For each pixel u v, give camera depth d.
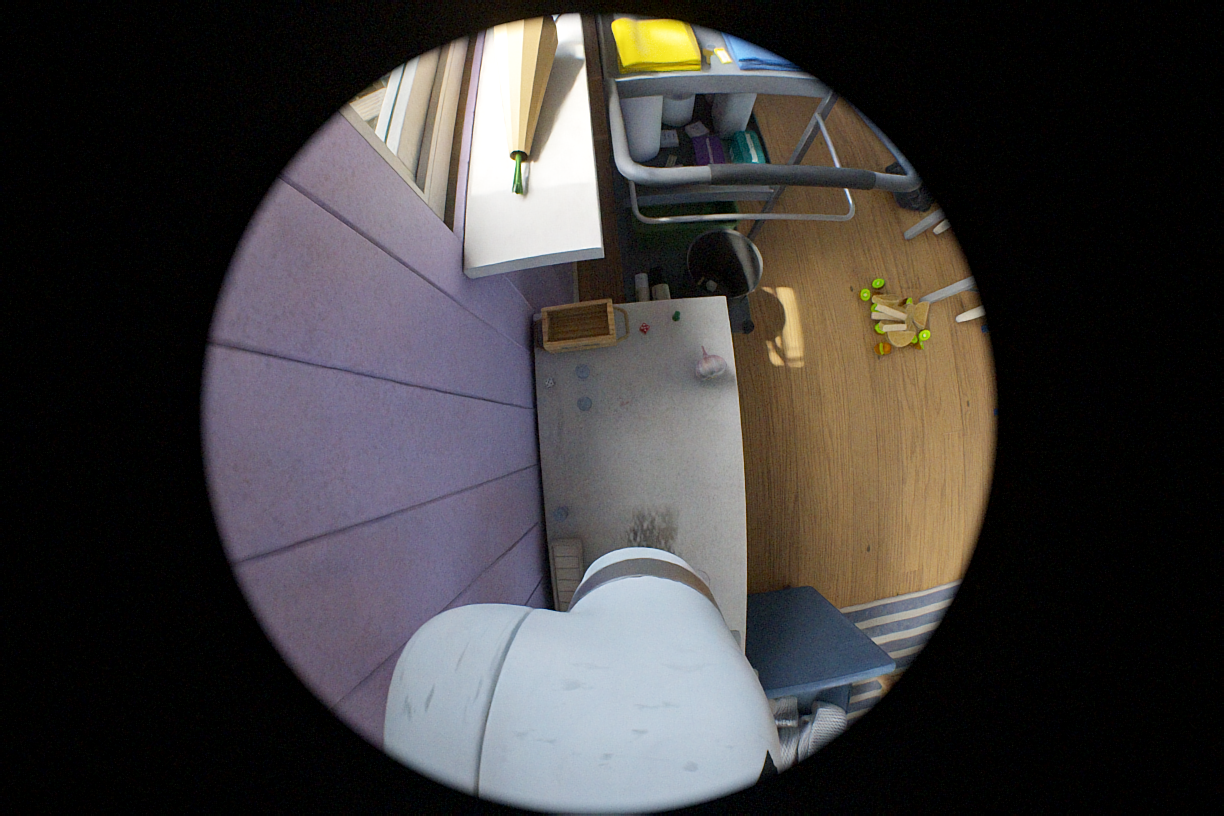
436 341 0.317
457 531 0.328
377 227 0.224
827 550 1.192
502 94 0.333
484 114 0.384
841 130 1.253
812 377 1.236
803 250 1.260
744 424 1.262
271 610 0.122
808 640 0.797
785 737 0.681
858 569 1.168
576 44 0.376
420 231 0.285
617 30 0.462
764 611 1.003
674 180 0.353
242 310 0.122
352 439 0.200
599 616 0.099
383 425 0.234
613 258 1.356
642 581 0.121
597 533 0.615
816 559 1.196
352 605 0.177
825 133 0.476
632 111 0.661
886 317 1.142
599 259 1.362
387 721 0.066
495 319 0.478
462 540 0.335
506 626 0.087
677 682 0.066
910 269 1.192
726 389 0.600
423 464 0.282
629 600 0.108
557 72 0.375
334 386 0.187
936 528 1.126
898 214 1.205
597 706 0.061
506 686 0.068
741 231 1.296
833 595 1.176
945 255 1.166
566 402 0.634
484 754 0.056
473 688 0.067
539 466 0.654
